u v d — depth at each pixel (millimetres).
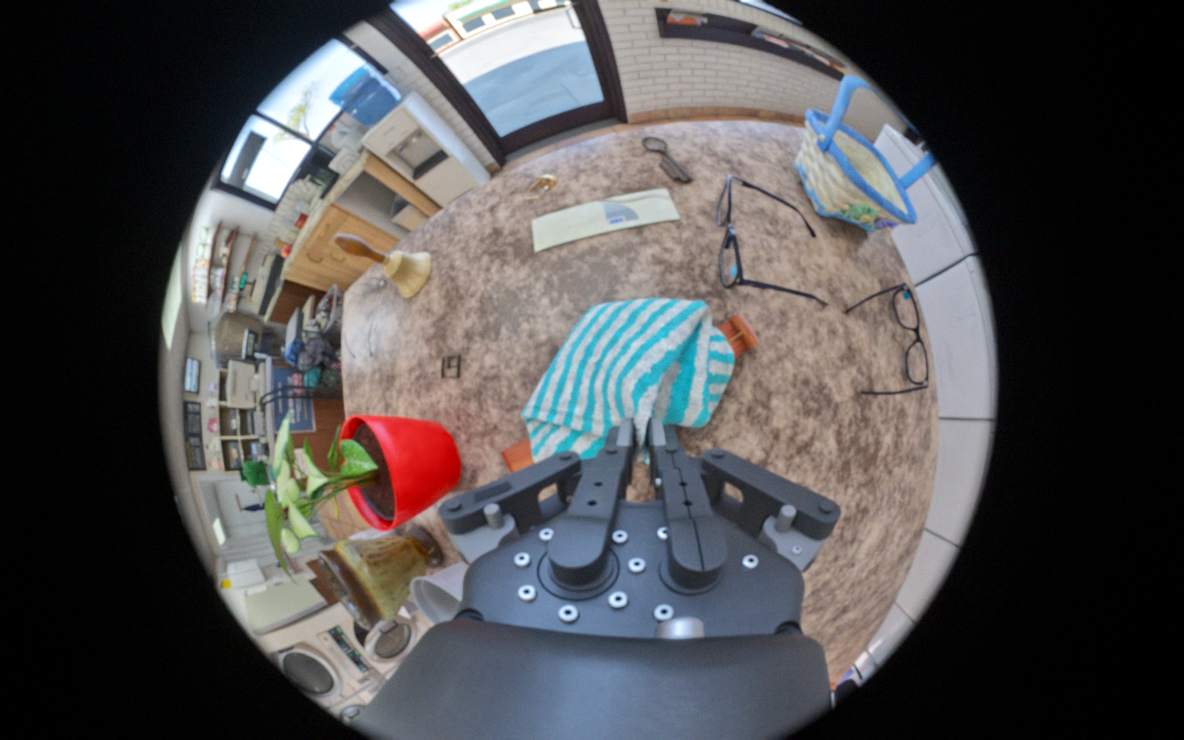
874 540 134
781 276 214
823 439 190
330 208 741
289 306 1124
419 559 255
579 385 202
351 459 169
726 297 230
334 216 808
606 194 271
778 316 214
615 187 269
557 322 274
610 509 61
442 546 300
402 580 202
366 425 215
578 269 272
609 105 1129
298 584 582
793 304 209
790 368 208
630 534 58
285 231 842
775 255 216
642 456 133
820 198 167
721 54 446
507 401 283
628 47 543
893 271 151
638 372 145
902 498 124
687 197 245
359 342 378
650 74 760
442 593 230
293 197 662
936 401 107
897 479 136
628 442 110
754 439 214
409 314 339
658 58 613
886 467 149
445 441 277
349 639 591
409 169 949
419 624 1291
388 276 293
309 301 1205
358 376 372
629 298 256
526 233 294
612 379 165
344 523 1771
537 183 296
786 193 208
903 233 317
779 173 210
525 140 1353
